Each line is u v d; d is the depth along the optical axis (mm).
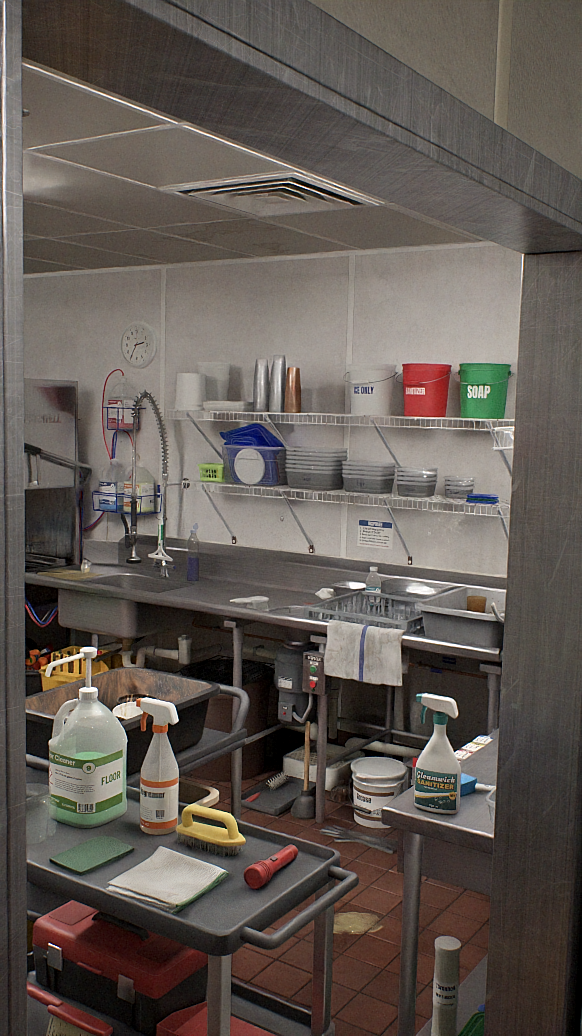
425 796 2323
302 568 5215
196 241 4792
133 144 3031
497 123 973
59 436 5728
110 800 2260
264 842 2182
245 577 5422
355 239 4642
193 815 2292
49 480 5691
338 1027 2974
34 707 2840
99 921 2283
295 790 4789
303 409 5209
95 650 2262
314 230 4432
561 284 1326
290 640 4683
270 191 3620
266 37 642
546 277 1336
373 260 4917
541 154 1062
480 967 2878
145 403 5796
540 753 1395
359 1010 3061
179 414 5664
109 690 3107
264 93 683
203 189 3641
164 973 2100
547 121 1091
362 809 4380
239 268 5357
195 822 2194
